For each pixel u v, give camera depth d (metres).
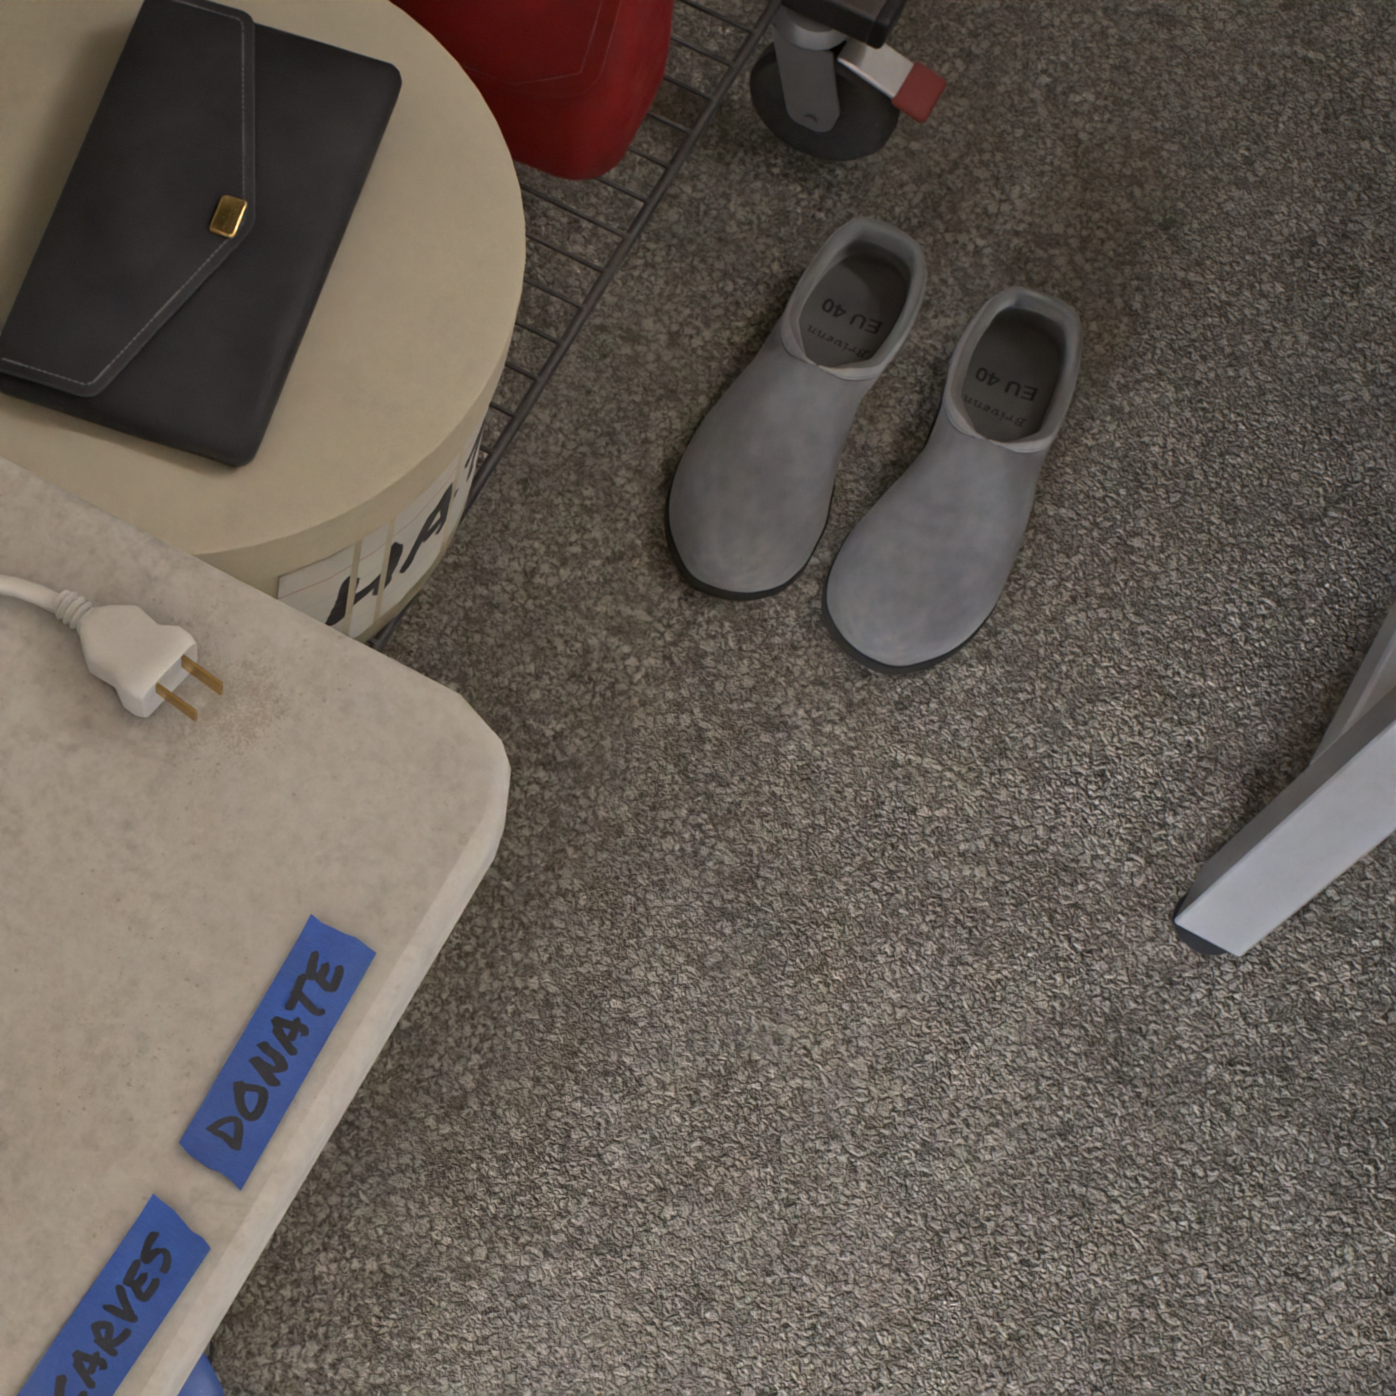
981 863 1.656
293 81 1.384
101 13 1.433
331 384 1.363
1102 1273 1.576
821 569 1.718
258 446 1.340
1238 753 1.678
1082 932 1.642
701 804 1.669
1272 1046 1.619
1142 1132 1.603
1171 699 1.689
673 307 1.778
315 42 1.394
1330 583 1.714
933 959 1.637
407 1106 1.610
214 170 1.365
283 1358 1.563
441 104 1.414
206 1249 0.830
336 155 1.372
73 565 0.906
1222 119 1.821
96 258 1.354
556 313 1.777
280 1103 0.845
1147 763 1.676
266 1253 1.583
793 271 1.786
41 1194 0.839
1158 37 1.842
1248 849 1.514
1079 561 1.719
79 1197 0.838
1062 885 1.651
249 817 0.877
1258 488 1.735
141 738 0.886
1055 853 1.658
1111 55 1.837
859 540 1.678
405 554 1.463
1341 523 1.727
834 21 1.680
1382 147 1.814
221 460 1.340
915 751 1.679
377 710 0.889
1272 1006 1.626
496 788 0.881
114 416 1.342
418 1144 1.603
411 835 0.875
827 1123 1.605
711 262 1.789
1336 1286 1.573
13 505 0.913
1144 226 1.796
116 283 1.350
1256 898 1.544
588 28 1.490
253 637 0.897
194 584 0.904
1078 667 1.696
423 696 0.890
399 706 0.889
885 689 1.692
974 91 1.829
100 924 0.866
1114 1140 1.601
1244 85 1.829
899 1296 1.573
